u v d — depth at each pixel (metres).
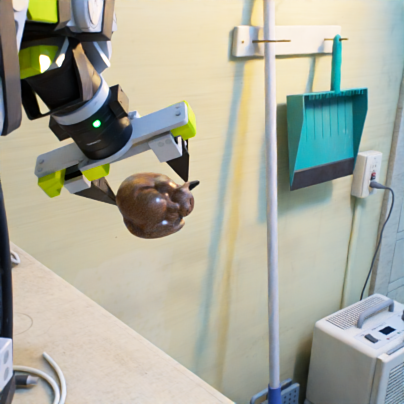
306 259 1.648
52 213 1.078
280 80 1.379
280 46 1.324
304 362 1.790
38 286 0.859
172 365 0.699
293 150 1.386
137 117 0.604
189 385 0.666
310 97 1.425
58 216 1.088
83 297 0.836
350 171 1.562
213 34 1.210
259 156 1.403
